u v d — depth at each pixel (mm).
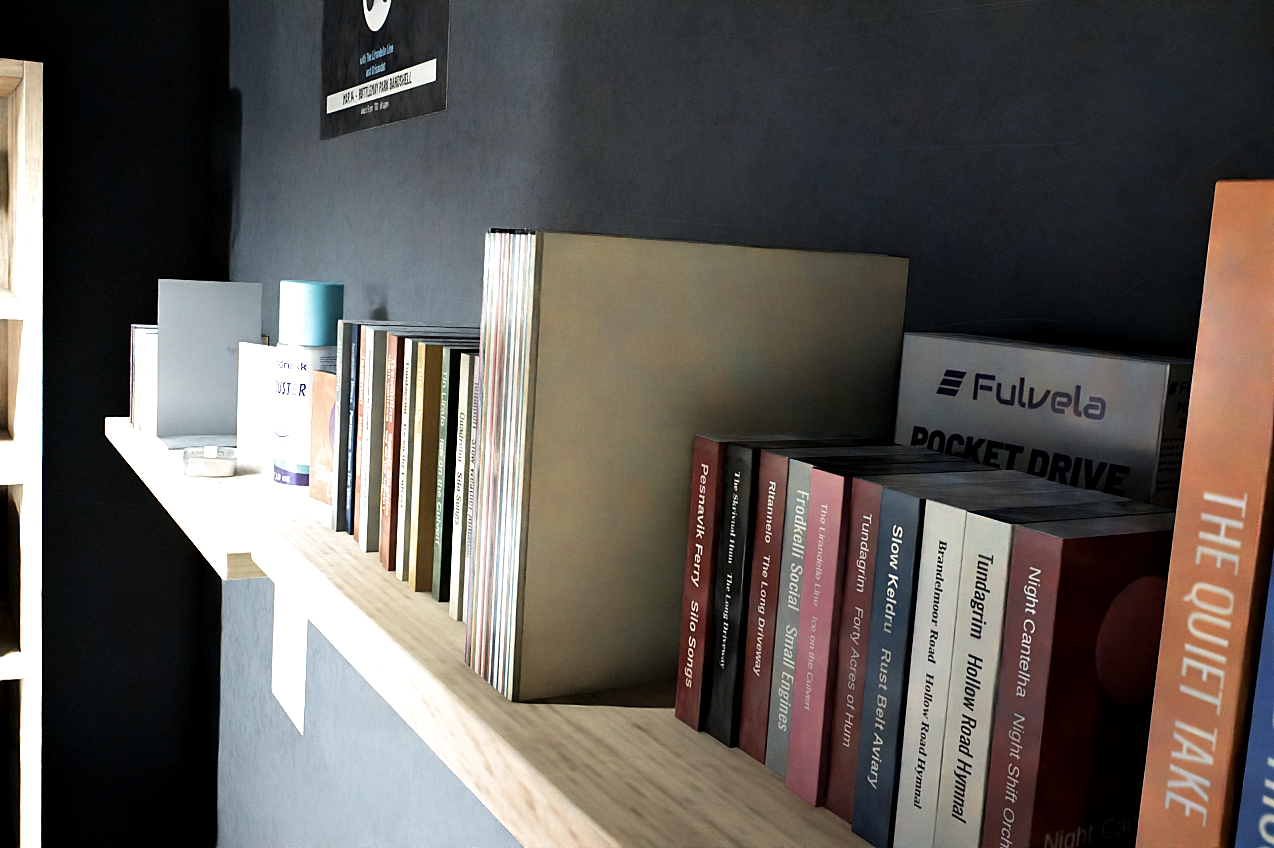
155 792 2182
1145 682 344
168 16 2014
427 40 1179
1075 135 521
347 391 730
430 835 1194
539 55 969
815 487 403
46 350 1995
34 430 1657
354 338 720
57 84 1949
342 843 1447
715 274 500
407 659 527
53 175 1964
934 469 416
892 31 618
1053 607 321
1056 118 529
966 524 347
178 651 2167
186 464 1270
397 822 1277
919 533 364
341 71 1419
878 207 628
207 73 2056
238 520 1096
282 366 1239
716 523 454
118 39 1983
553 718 468
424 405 611
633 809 396
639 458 494
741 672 448
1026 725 329
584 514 486
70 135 1968
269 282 1726
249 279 1831
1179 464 437
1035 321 540
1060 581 320
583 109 906
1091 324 514
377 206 1316
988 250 564
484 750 454
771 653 432
